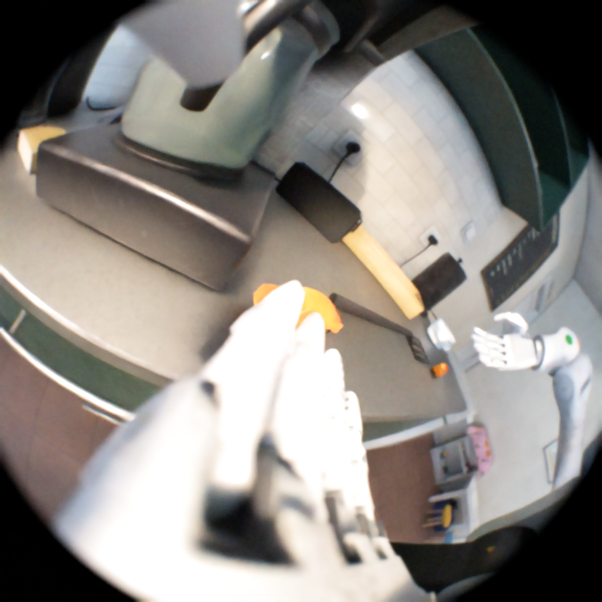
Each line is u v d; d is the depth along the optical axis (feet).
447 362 1.850
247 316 0.172
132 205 0.269
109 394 0.711
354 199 1.919
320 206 1.281
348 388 0.568
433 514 3.249
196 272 0.398
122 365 0.277
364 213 2.034
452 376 1.686
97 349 0.241
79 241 0.267
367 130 1.367
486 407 4.953
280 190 1.361
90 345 0.233
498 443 3.671
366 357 0.742
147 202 0.273
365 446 2.516
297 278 0.771
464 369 6.429
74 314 0.211
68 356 0.410
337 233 1.300
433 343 1.793
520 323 0.782
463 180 1.578
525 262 2.346
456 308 3.350
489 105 0.550
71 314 0.206
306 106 0.590
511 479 2.200
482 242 2.212
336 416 0.188
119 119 0.556
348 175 1.729
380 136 1.397
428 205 1.897
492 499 2.289
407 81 0.886
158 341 0.315
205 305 0.437
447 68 0.525
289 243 0.926
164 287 0.388
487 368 5.660
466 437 4.553
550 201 0.858
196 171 0.363
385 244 2.321
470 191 1.659
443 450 5.551
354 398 0.289
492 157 1.144
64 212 0.225
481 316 3.652
